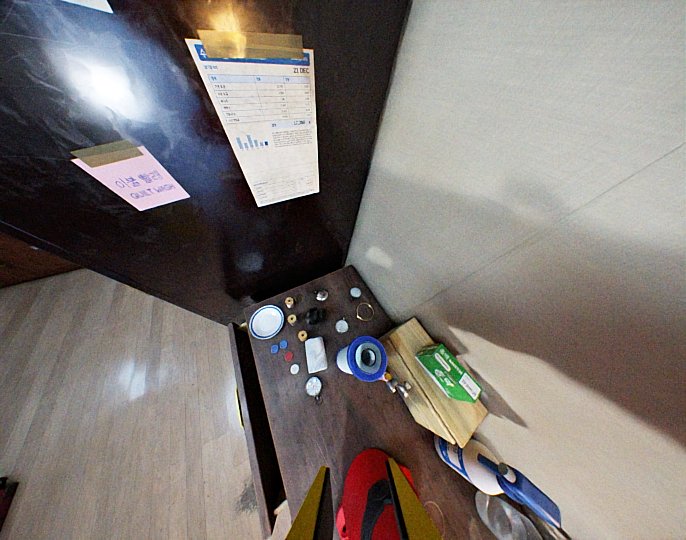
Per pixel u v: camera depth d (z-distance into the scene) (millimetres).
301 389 406
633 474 171
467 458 286
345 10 180
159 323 1137
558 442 228
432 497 316
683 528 151
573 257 162
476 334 291
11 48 113
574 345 182
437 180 260
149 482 717
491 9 152
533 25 135
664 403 140
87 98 144
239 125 213
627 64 109
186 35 145
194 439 820
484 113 183
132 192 209
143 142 182
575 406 198
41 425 775
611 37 110
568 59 127
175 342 1079
